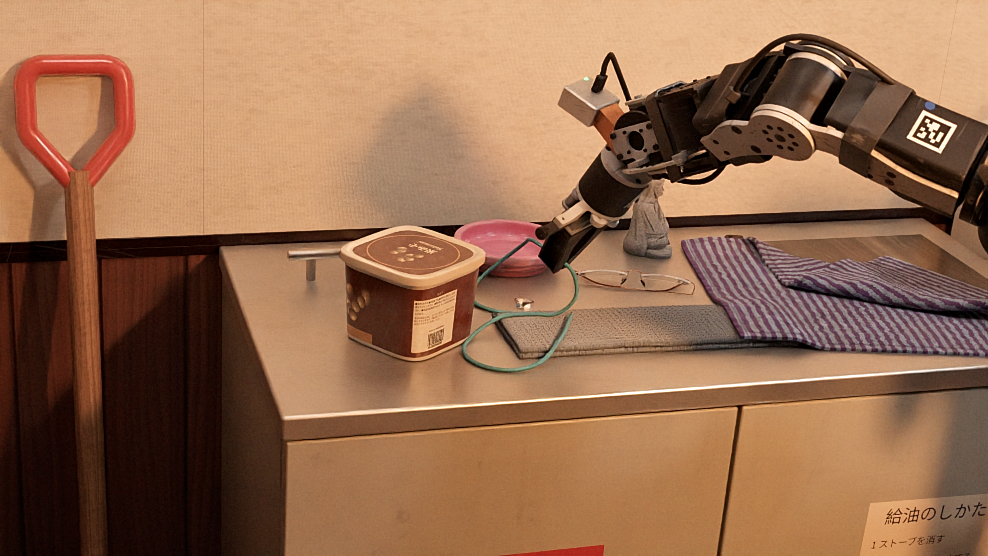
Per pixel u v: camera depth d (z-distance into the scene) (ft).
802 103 4.081
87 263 5.377
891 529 5.381
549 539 4.969
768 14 6.045
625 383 4.882
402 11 5.608
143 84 5.435
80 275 5.376
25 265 5.559
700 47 6.014
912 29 6.261
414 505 4.770
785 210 6.413
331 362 4.871
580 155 6.040
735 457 5.068
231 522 5.853
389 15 5.600
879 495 5.307
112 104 5.430
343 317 5.200
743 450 5.062
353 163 5.777
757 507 5.170
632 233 5.927
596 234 5.168
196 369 5.909
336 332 5.084
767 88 4.271
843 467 5.213
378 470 4.684
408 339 4.880
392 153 5.807
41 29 5.262
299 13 5.501
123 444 5.940
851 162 4.079
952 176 3.927
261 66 5.534
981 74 6.440
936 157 3.945
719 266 5.857
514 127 5.912
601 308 5.429
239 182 5.675
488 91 5.825
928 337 5.353
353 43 5.601
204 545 6.213
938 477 5.355
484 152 5.916
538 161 5.997
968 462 5.369
